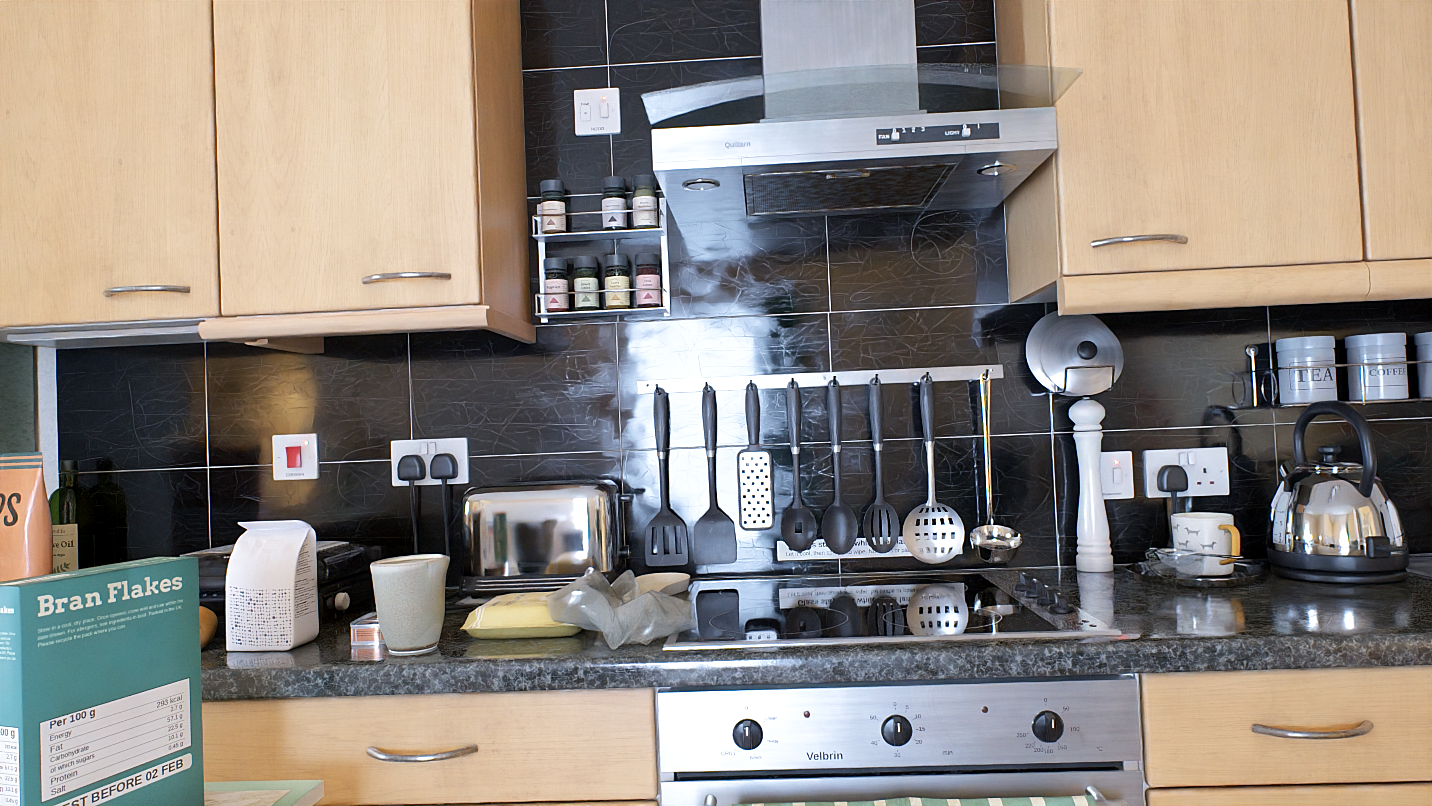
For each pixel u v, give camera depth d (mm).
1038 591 1444
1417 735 1159
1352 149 1439
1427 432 1727
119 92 1537
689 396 1795
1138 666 1157
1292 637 1155
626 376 1802
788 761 1195
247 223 1521
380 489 1819
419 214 1507
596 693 1209
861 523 1773
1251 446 1742
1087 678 1189
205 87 1530
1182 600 1403
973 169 1499
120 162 1534
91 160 1536
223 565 1477
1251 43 1451
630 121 1814
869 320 1782
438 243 1505
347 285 1510
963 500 1765
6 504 1497
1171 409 1751
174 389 1844
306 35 1524
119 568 965
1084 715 1179
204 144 1528
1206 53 1454
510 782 1211
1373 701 1162
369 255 1510
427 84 1512
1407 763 1158
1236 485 1741
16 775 862
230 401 1838
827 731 1193
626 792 1204
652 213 1760
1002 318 1770
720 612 1437
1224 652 1153
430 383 1820
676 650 1219
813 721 1195
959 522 1715
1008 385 1766
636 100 1815
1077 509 1754
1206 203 1448
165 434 1843
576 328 1809
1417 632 1152
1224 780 1168
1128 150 1456
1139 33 1460
